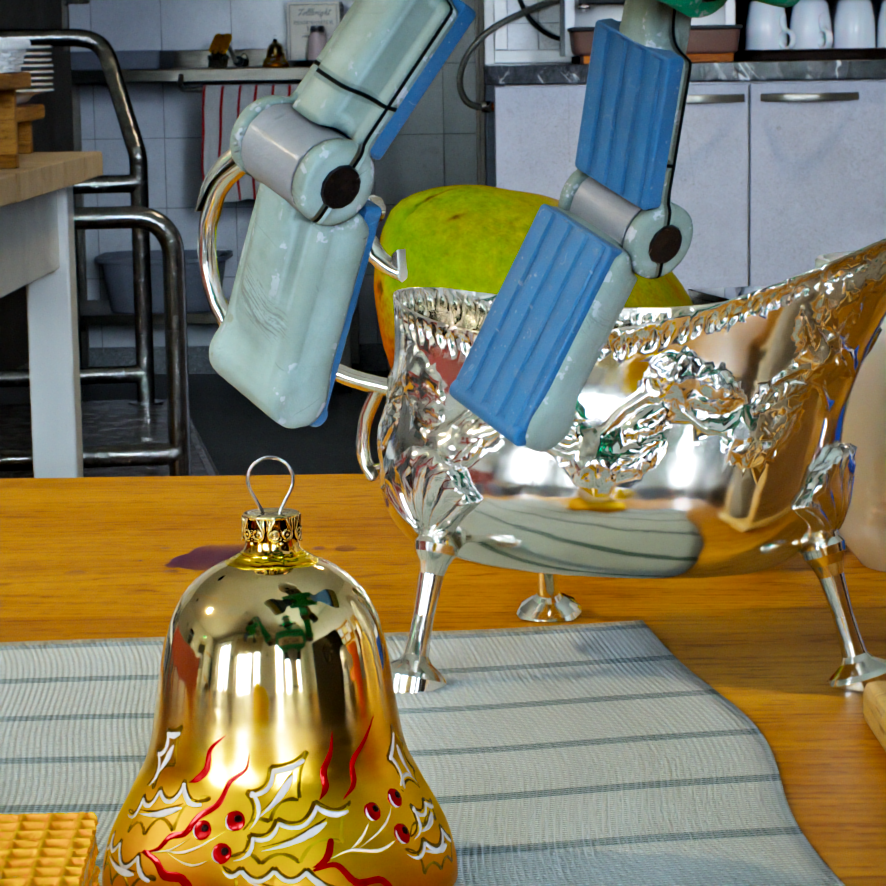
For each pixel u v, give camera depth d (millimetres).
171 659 501
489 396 502
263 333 455
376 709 501
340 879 487
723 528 654
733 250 4162
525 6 4690
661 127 479
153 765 505
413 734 631
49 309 3417
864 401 799
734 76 4108
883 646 717
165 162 7458
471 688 675
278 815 488
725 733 625
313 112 442
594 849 536
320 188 437
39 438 3443
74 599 797
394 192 7459
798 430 656
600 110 491
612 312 494
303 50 7232
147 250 4633
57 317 3418
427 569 679
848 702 657
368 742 498
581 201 499
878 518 806
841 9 4334
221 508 953
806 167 4139
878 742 618
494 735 628
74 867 452
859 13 4323
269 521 502
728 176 4144
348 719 495
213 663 493
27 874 450
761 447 652
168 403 3722
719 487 651
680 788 579
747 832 546
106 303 7377
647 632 735
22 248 3137
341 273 449
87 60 6993
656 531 654
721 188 4147
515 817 561
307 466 5820
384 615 767
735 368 649
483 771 597
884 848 537
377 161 7446
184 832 491
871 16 4334
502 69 4113
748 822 553
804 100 4092
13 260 3077
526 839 544
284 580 497
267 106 449
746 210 4151
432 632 739
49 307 3416
